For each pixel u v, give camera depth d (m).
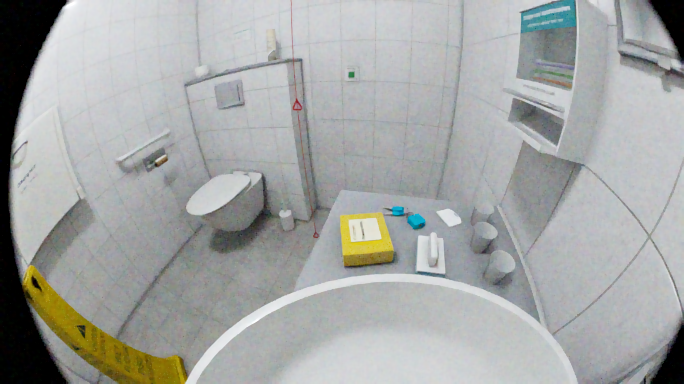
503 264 0.345
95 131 0.489
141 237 0.900
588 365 0.093
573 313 0.177
